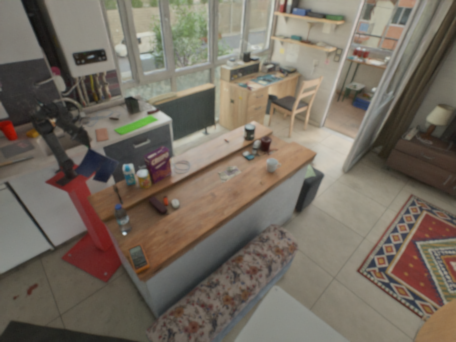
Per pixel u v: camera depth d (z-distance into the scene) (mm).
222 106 3774
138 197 1551
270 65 3810
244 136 2103
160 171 1636
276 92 4300
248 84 3388
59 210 1956
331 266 2113
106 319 1747
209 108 3512
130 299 1858
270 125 4040
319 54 3540
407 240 2334
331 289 1958
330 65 3488
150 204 1554
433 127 2782
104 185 2127
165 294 1462
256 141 2070
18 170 1631
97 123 2150
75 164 1772
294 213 2572
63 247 2187
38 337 1647
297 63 3851
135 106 2277
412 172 2910
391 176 3089
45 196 1824
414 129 2865
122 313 1781
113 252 2149
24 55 1561
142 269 1166
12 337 1643
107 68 2211
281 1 3455
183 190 1661
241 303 1500
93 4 1916
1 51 1482
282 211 2216
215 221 1419
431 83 2669
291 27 3687
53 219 1959
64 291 1890
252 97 3320
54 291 1888
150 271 1179
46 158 1740
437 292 1954
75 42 1956
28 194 1735
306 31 3545
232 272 1584
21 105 1935
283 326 974
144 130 2105
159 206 1504
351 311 1833
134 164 2235
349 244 2291
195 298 1457
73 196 1726
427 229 2442
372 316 1809
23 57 1563
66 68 2094
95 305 1818
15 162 1695
